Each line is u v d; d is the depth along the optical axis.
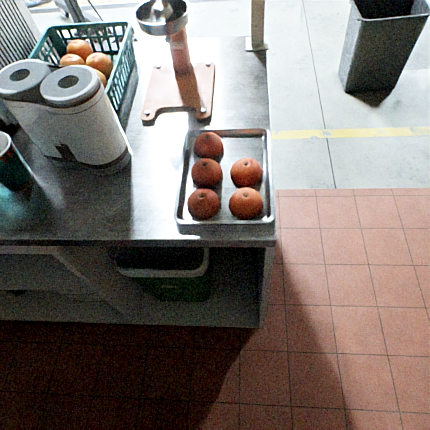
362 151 1.962
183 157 0.798
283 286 1.565
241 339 1.454
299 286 1.559
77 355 1.477
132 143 0.863
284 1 2.955
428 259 1.575
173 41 0.905
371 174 1.867
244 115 0.884
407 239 1.639
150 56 1.068
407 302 1.478
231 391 1.350
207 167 0.748
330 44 2.554
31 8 3.293
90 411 1.355
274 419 1.286
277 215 1.776
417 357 1.358
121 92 0.949
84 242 0.731
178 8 0.799
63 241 0.732
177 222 0.703
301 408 1.298
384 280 1.540
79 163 0.794
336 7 2.829
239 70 0.990
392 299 1.490
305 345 1.419
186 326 1.505
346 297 1.513
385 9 2.026
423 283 1.517
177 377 1.395
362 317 1.460
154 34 0.748
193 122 0.886
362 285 1.536
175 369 1.412
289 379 1.355
